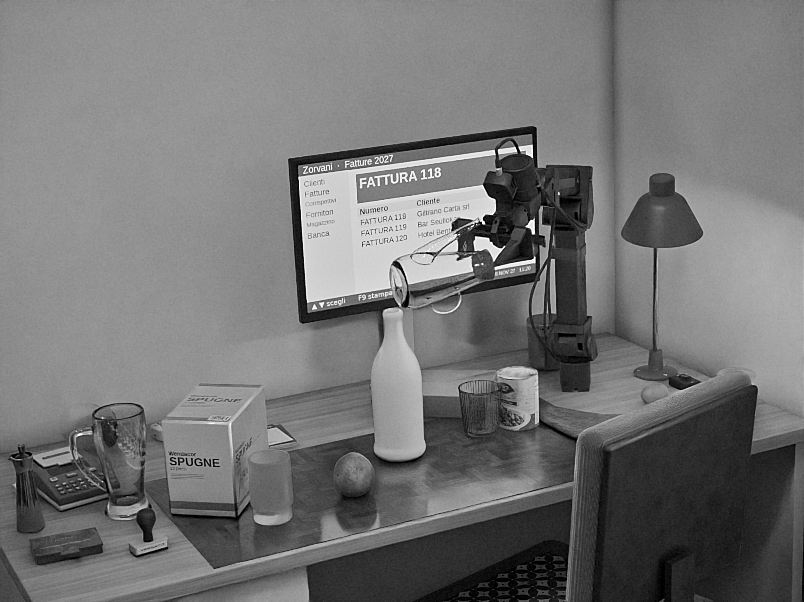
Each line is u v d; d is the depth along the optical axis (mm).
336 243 2954
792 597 2968
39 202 2835
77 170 2852
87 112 2836
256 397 2650
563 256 2989
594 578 2416
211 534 2508
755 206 2946
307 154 3046
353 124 3074
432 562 3398
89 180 2866
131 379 2993
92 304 2924
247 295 3059
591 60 3281
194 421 2532
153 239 2947
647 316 3343
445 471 2717
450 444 2841
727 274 3060
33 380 2907
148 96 2879
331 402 3095
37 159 2815
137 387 3002
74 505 2638
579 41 3258
